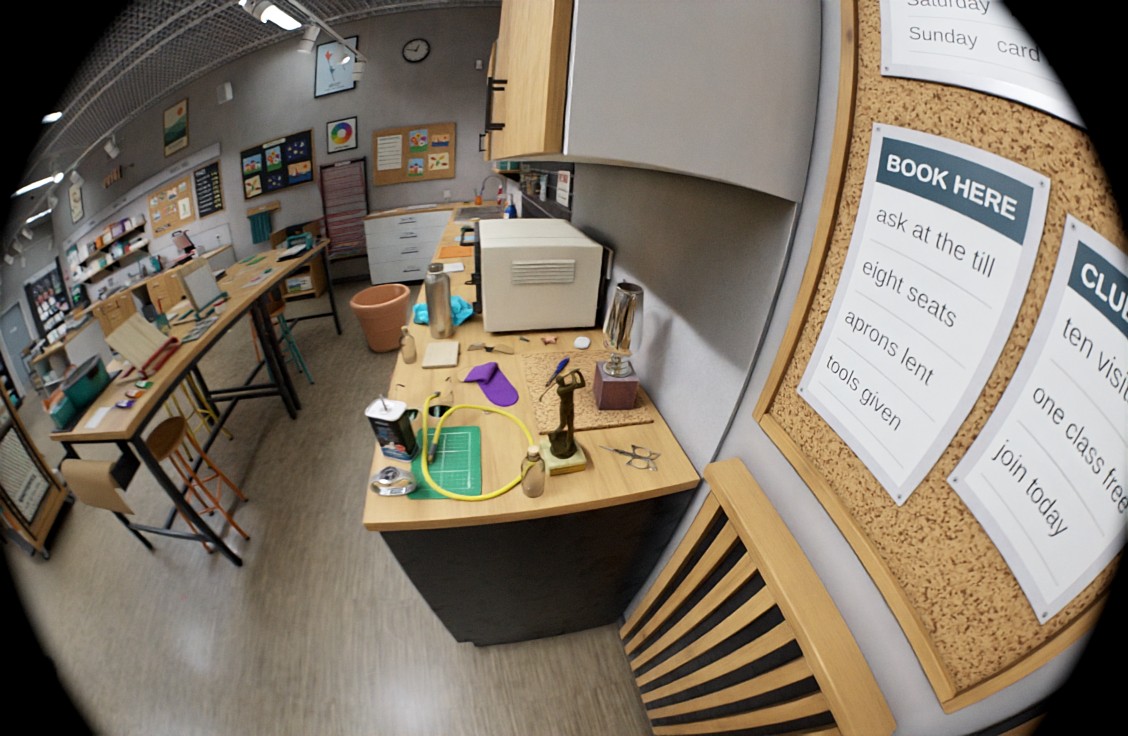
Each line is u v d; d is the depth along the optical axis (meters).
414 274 3.722
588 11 0.187
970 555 0.139
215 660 0.642
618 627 1.143
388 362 2.506
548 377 0.851
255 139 2.450
